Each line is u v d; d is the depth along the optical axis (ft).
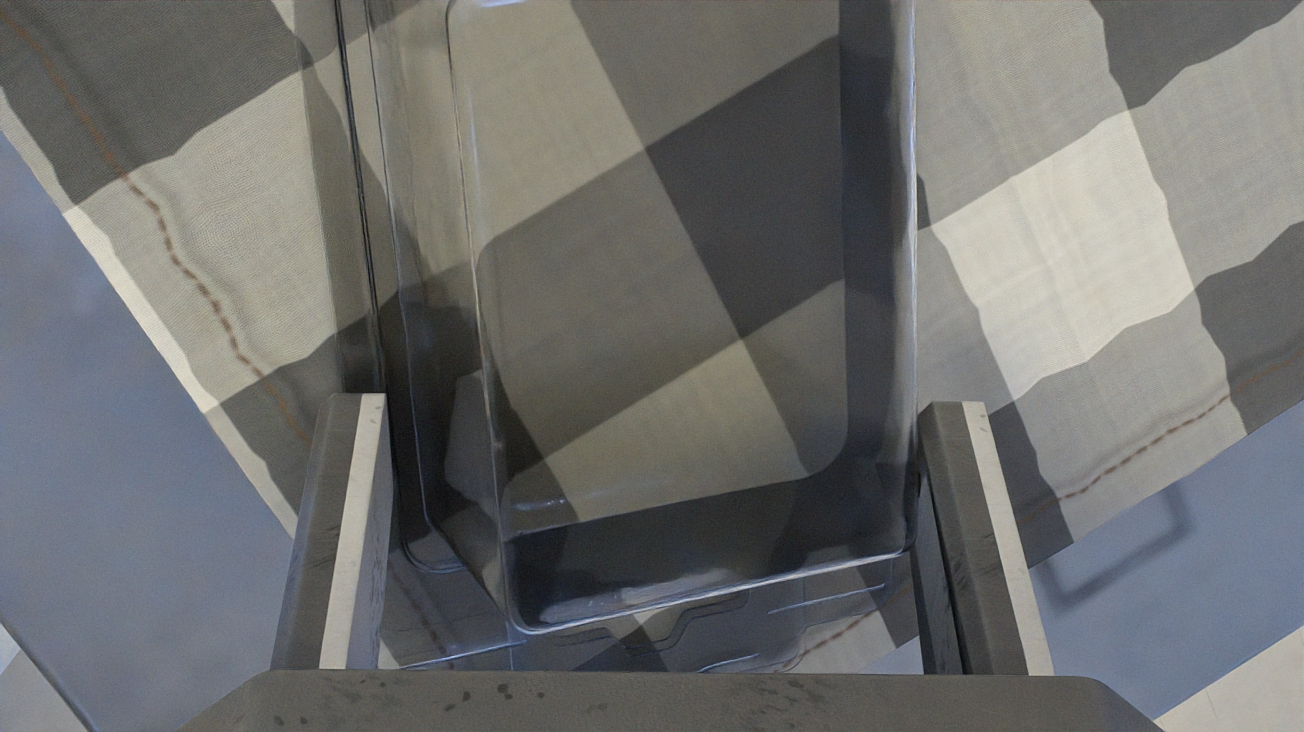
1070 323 1.014
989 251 0.983
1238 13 0.976
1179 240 1.016
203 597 0.928
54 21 0.806
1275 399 1.074
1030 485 1.044
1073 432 1.039
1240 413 1.069
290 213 0.869
